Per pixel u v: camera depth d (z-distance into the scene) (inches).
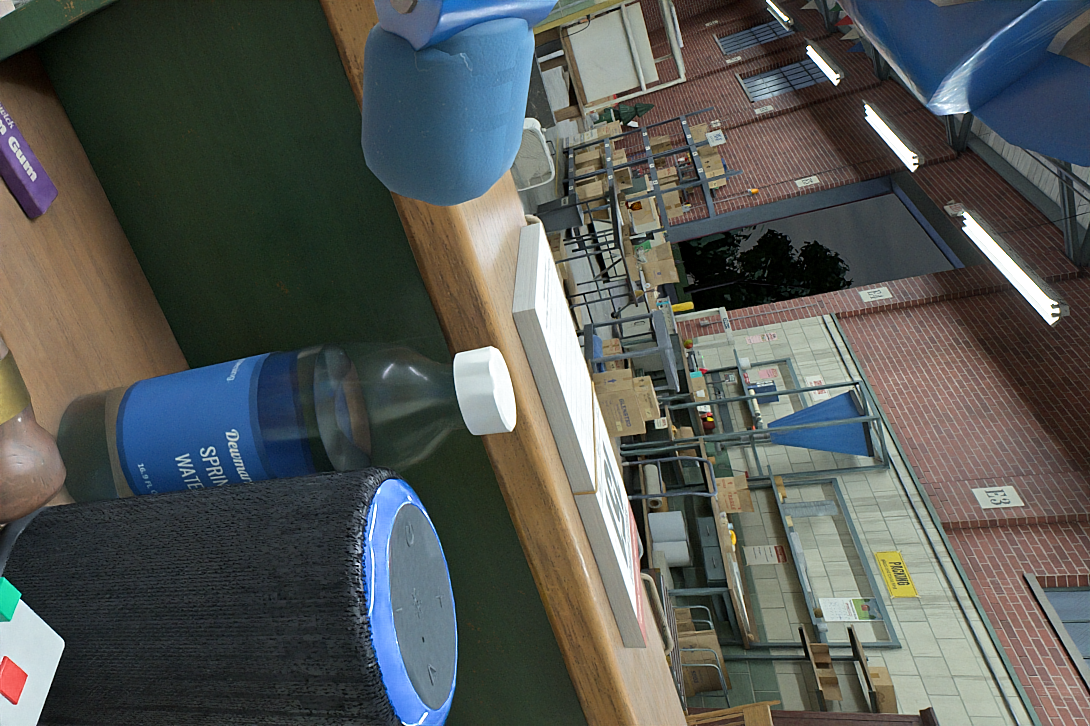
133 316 19.78
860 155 602.22
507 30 3.93
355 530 10.70
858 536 344.07
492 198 16.61
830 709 292.57
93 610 12.47
